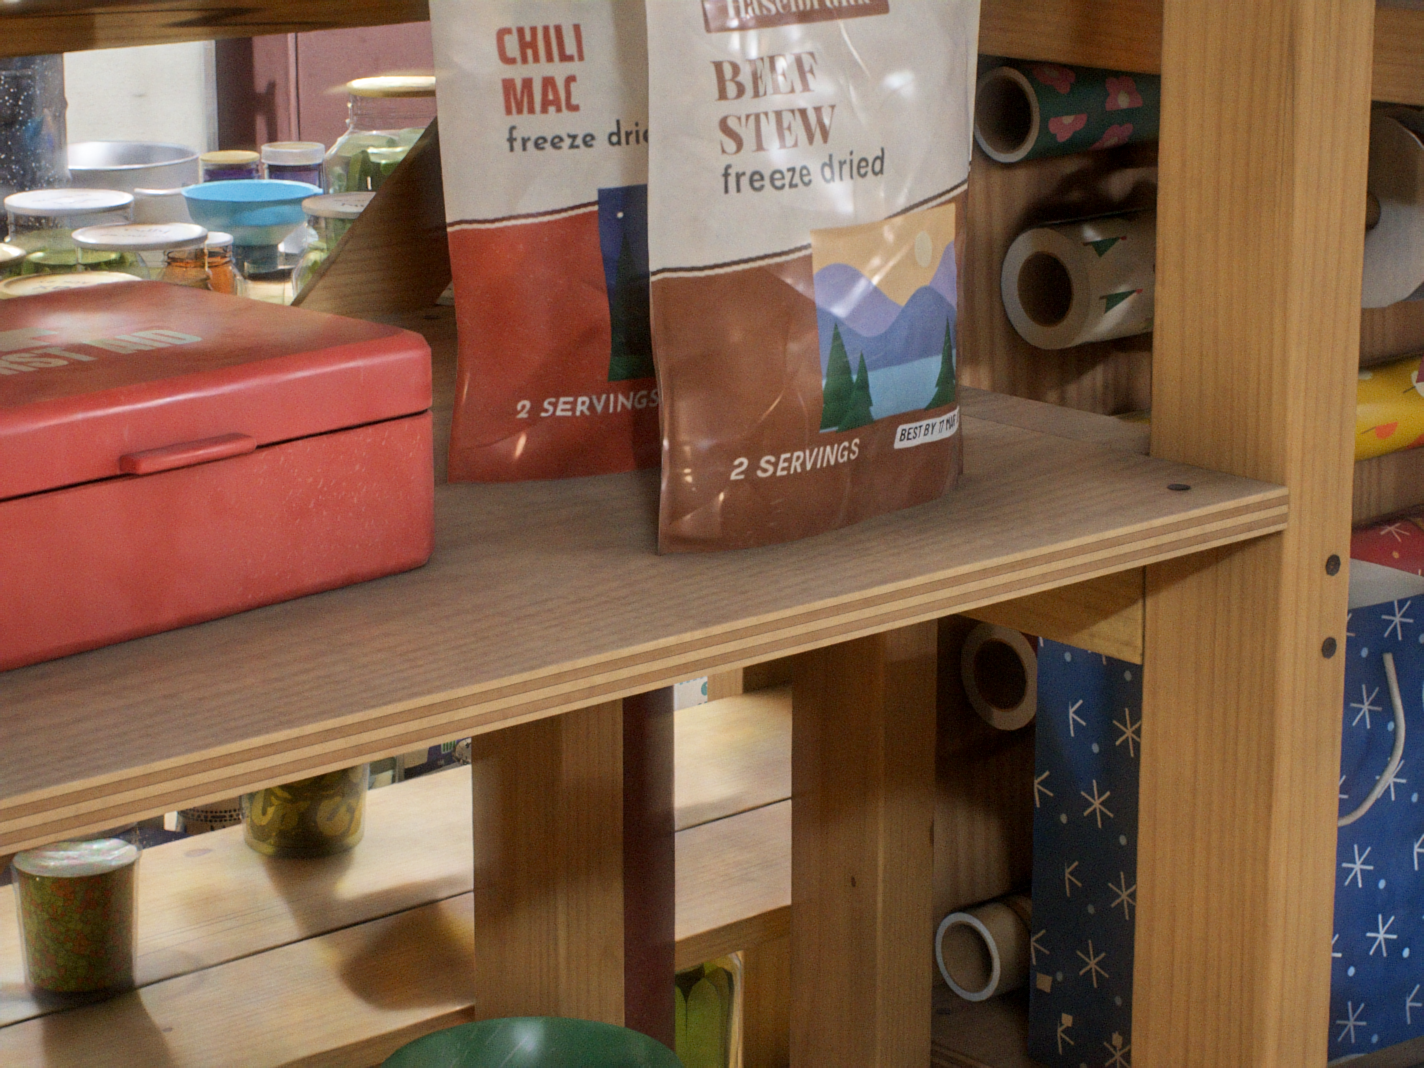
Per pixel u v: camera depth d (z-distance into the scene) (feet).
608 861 5.203
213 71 16.599
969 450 4.179
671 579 3.609
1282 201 3.947
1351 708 5.522
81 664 3.310
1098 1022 5.565
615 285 3.997
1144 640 4.213
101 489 3.308
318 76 16.986
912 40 3.804
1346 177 3.979
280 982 6.193
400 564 3.607
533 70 3.918
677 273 3.660
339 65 17.056
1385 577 5.719
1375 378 6.306
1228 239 4.014
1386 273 5.197
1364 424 6.238
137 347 3.507
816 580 3.605
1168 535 3.875
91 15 5.229
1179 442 4.119
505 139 3.922
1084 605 4.275
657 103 3.592
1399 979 5.726
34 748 3.061
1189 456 4.111
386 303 5.530
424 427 3.598
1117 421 4.333
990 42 5.131
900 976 5.680
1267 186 3.960
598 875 5.195
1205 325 4.060
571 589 3.570
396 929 6.446
